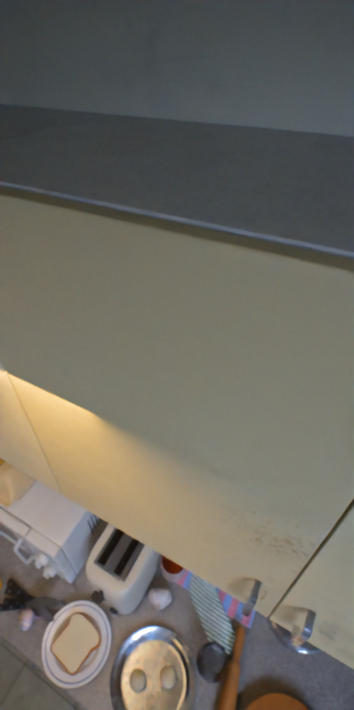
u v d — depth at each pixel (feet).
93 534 3.821
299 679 3.198
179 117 1.696
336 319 0.775
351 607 1.551
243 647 3.367
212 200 0.962
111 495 2.190
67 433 1.927
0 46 1.918
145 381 1.271
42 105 2.009
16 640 3.441
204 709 3.073
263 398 1.033
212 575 2.179
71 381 1.543
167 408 1.307
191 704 3.056
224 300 0.889
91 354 1.336
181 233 0.838
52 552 3.213
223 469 1.375
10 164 1.239
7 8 1.778
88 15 1.621
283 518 1.379
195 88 1.590
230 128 1.555
